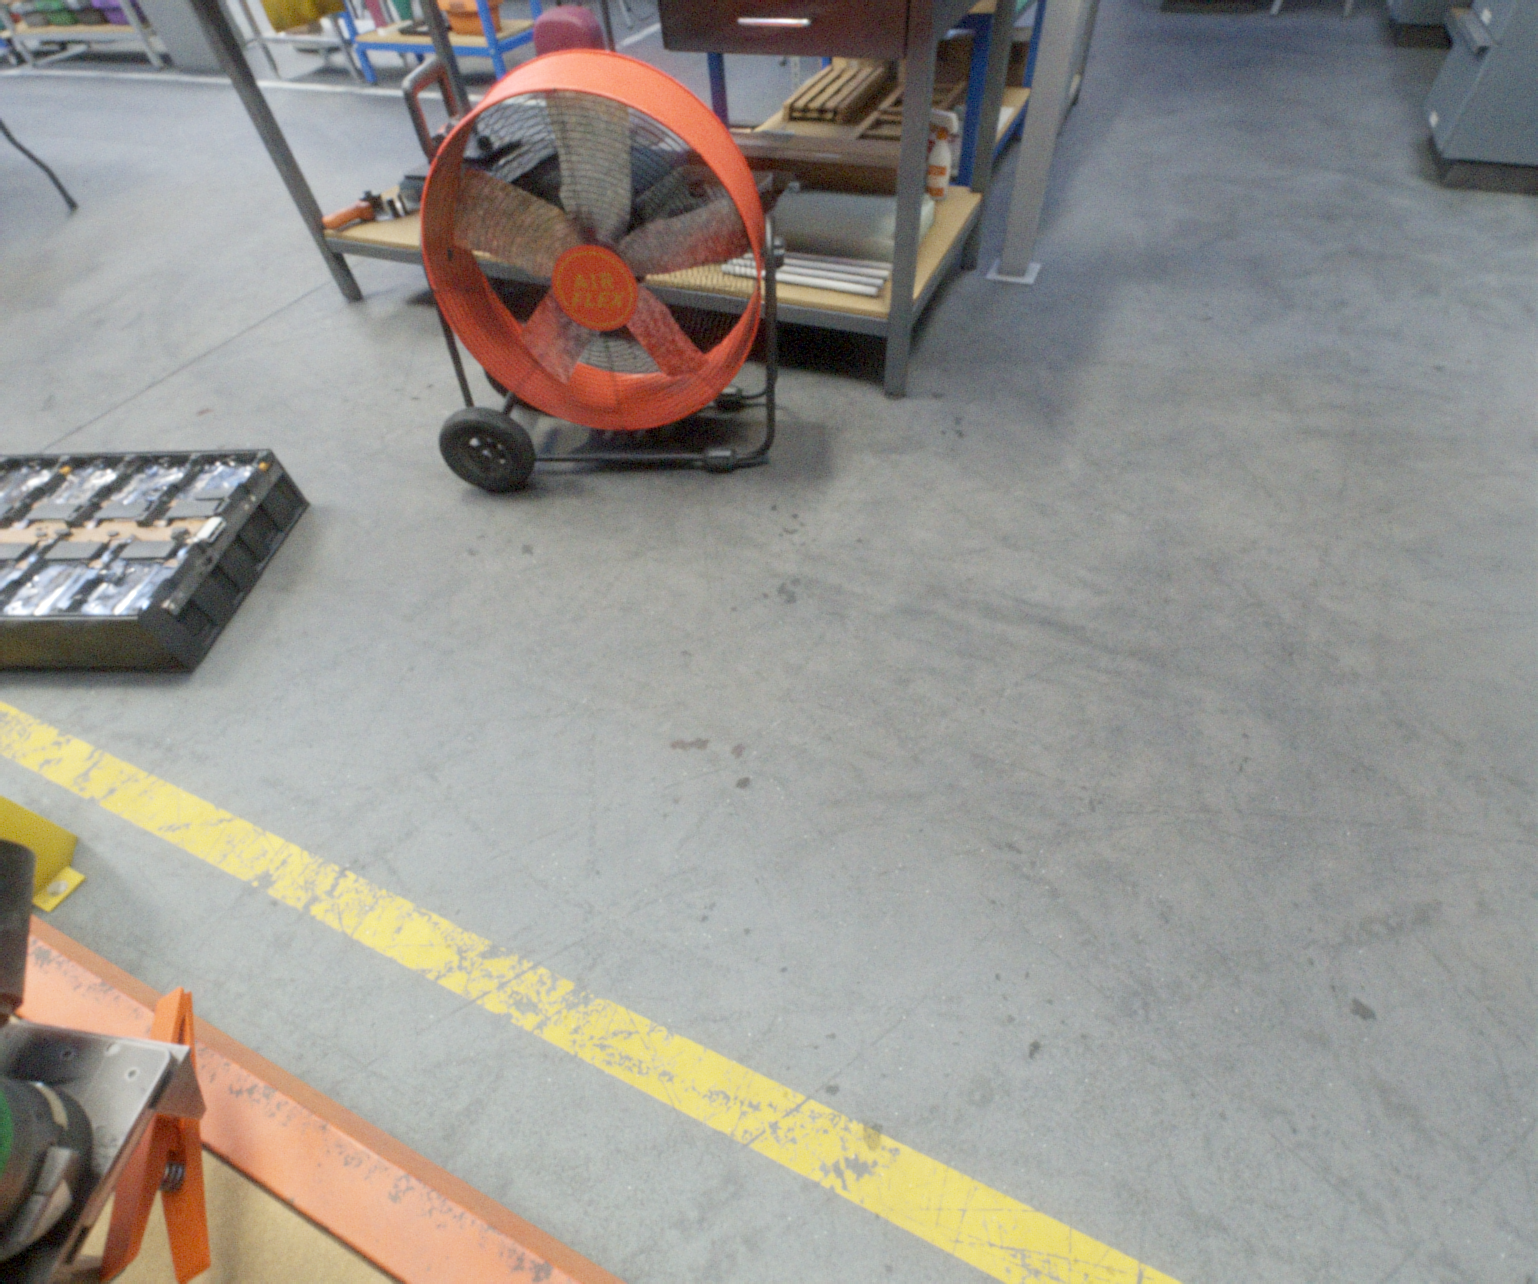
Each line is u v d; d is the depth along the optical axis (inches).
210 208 120.69
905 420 71.02
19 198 130.08
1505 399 67.43
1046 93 73.94
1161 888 41.11
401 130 142.27
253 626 58.62
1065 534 59.66
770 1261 31.93
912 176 57.83
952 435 69.04
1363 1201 32.03
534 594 58.97
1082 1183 32.99
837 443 69.31
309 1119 17.60
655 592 58.28
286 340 89.55
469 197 50.89
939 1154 33.98
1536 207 91.89
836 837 44.26
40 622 51.84
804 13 52.90
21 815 43.92
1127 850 42.62
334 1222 16.30
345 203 118.56
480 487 66.96
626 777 47.77
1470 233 88.43
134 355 89.37
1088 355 76.48
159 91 173.68
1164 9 163.83
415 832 46.15
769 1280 31.54
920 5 49.92
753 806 45.90
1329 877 40.93
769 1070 36.59
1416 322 76.63
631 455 66.89
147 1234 16.36
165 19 175.86
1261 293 82.46
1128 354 76.15
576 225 52.13
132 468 64.24
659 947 40.75
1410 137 108.78
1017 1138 34.19
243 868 45.28
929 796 45.60
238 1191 16.77
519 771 48.54
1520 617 51.57
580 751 49.25
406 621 57.93
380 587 60.60
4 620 51.87
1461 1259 30.58
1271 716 47.71
